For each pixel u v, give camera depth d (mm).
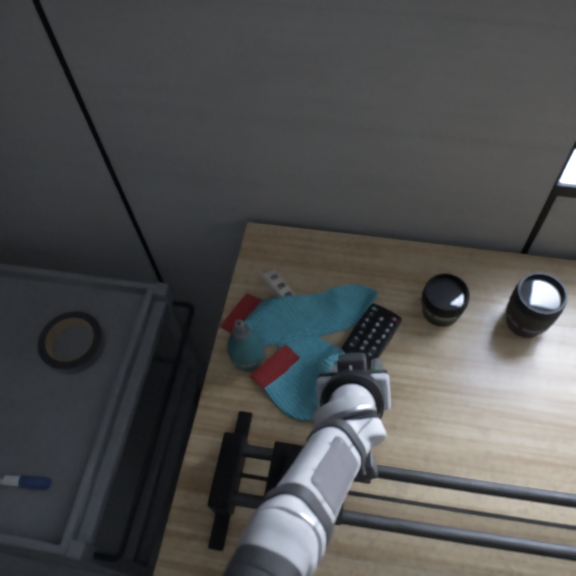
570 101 740
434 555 770
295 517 387
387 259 1005
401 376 898
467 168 872
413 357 913
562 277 974
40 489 911
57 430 958
